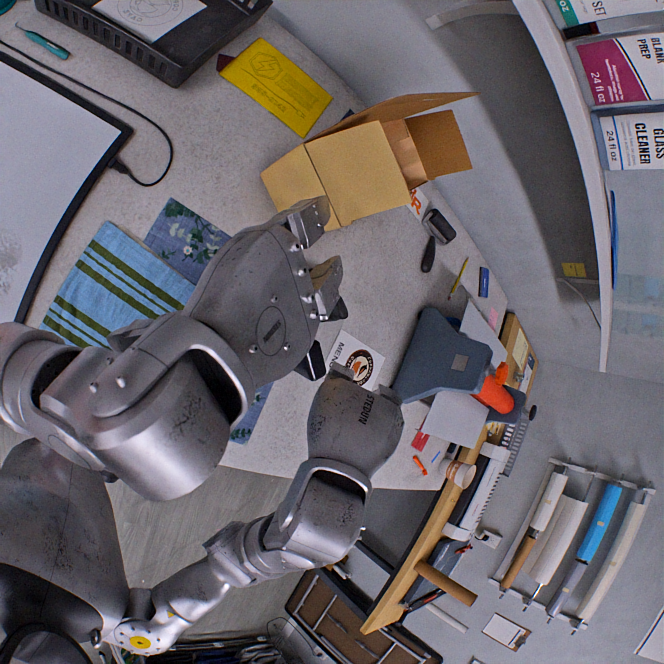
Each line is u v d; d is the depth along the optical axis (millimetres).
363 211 354
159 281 383
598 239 333
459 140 373
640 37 103
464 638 1041
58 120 239
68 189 276
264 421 520
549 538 1022
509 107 424
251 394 129
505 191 642
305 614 1679
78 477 305
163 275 385
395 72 466
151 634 191
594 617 666
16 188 227
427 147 440
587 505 1023
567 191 525
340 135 301
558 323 1090
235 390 145
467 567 1298
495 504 1390
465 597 801
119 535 1069
